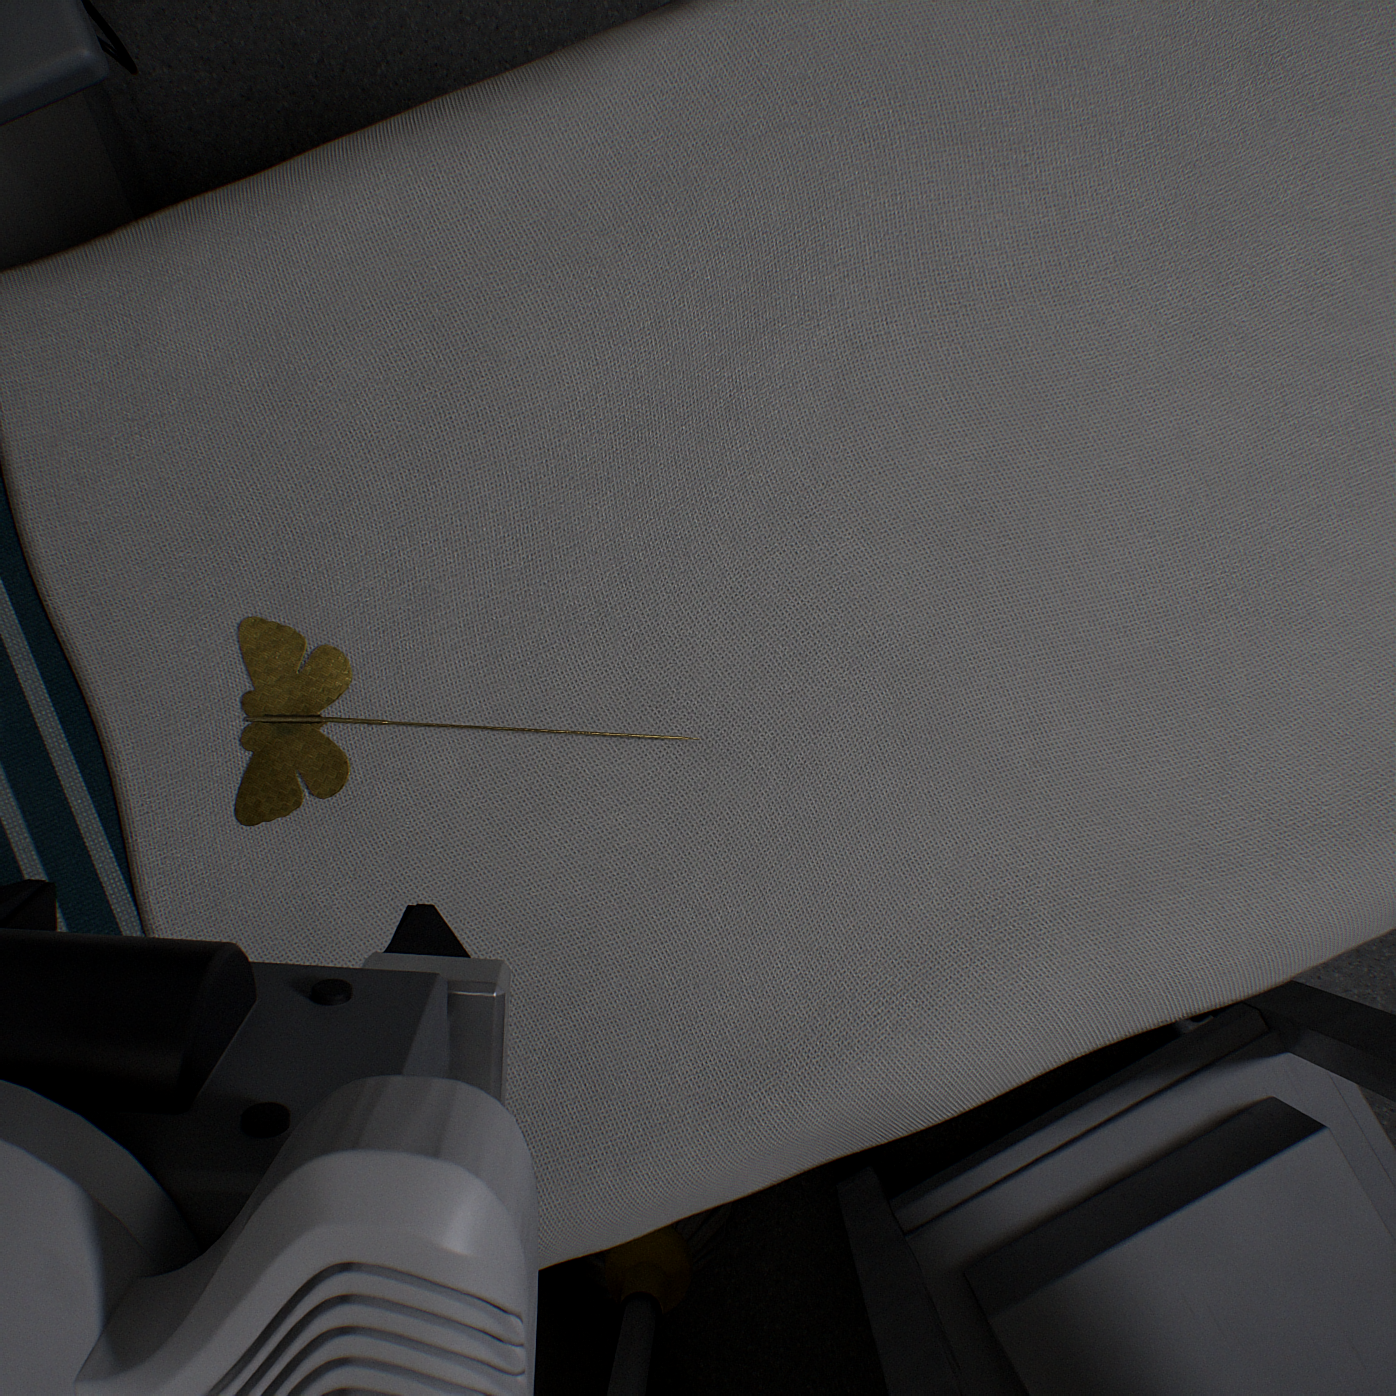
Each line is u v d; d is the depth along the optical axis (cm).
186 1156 17.1
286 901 43.7
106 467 44.3
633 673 43.8
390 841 43.7
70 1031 18.1
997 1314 97.4
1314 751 43.1
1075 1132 108.8
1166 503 43.6
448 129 44.5
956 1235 107.6
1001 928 43.0
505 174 44.4
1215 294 43.9
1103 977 42.8
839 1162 124.5
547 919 43.5
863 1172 121.9
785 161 44.4
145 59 136.2
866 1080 42.7
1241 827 43.0
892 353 44.0
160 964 18.8
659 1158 42.9
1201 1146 105.5
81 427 44.5
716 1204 46.0
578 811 43.6
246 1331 13.4
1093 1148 107.6
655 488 44.0
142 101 136.0
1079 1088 129.4
